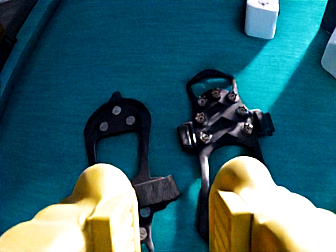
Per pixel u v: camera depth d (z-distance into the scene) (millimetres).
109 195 87
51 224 65
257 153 288
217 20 411
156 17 436
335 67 316
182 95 350
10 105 400
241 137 300
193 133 312
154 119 340
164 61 384
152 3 458
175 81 363
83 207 82
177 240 266
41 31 476
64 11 502
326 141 286
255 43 376
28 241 53
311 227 51
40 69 426
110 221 66
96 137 330
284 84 334
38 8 460
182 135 311
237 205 69
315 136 292
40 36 476
